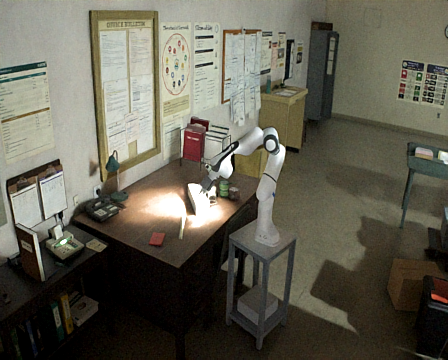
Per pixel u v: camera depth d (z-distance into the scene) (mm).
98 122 2860
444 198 5386
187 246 2520
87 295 3038
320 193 5384
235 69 4951
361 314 3144
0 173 2184
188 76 3978
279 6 6080
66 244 2446
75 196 2810
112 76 2929
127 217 2838
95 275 2902
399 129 8961
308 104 8632
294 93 6020
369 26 8641
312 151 7083
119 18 2841
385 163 6680
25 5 2113
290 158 6673
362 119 9397
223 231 2870
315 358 2715
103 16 2682
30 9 2151
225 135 3587
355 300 3311
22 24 2124
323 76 8252
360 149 7353
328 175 6022
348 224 4585
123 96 3093
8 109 2154
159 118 3588
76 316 2621
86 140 2826
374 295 3372
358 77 9149
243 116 5398
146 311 2670
